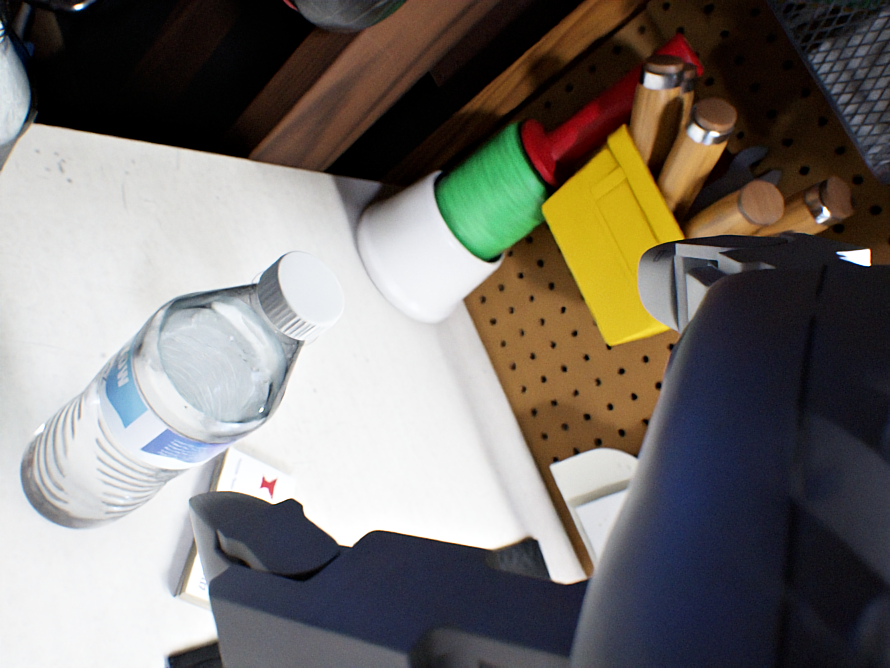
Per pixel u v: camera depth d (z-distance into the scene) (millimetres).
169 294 438
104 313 398
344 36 480
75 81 1573
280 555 98
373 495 491
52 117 1483
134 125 1358
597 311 501
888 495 53
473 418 626
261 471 415
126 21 1432
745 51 519
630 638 53
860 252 116
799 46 401
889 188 471
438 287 599
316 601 86
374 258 599
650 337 588
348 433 500
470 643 76
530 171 527
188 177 497
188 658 342
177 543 369
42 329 367
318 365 509
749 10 515
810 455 58
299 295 227
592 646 55
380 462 511
